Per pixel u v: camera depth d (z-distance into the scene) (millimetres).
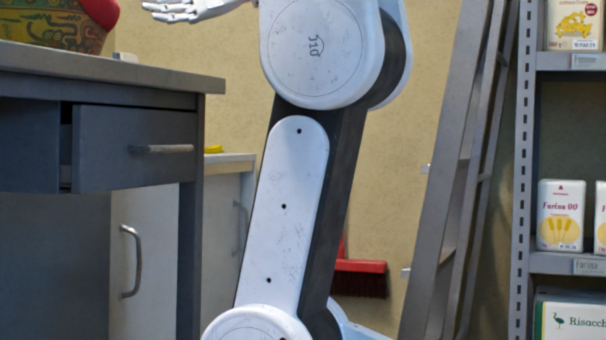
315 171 1256
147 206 2094
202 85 1651
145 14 2888
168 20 1586
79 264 1926
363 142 2732
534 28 2153
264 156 1280
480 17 2162
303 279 1278
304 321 1289
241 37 2814
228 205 2670
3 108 1342
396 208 2714
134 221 2034
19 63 1105
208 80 1677
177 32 2864
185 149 1552
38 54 1143
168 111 1592
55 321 1943
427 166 2224
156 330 2164
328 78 1211
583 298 2249
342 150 1285
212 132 2845
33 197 1947
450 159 2188
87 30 1533
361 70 1196
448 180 2191
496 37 2155
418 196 2697
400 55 1305
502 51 2627
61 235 1934
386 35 1247
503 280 2644
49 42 1499
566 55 2139
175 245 2251
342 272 2706
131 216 2019
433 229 2203
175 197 2241
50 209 1939
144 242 2086
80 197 1921
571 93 2584
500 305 2649
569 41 2192
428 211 2205
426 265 2209
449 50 2663
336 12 1205
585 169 2581
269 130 1289
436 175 2197
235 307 1300
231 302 2723
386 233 2723
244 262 1293
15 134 1339
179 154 1642
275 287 1279
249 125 2816
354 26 1197
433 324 2651
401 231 2712
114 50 2913
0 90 1132
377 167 2724
